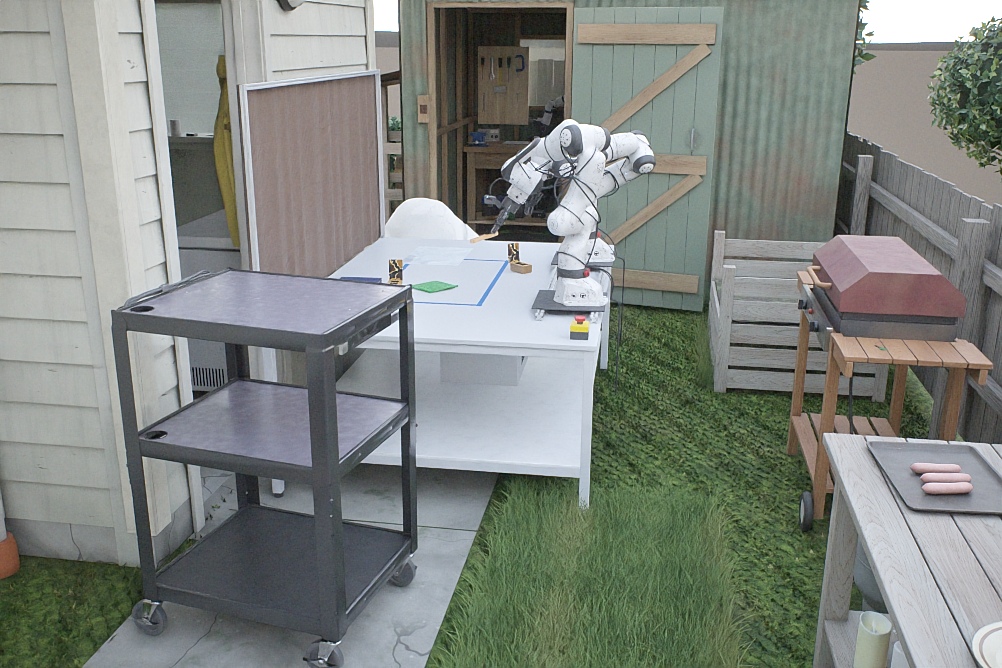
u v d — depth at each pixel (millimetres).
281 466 2609
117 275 3029
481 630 2895
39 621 3066
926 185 5218
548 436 3921
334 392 2535
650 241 6450
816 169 6312
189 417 2940
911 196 5515
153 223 3226
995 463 2482
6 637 2984
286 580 2938
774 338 4940
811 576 3324
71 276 3092
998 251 4068
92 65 2838
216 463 2682
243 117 3431
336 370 5175
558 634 2852
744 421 4701
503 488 3969
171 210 3282
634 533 3503
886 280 3357
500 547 3346
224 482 4021
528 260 4833
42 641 2965
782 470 4151
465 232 5956
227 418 2934
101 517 3342
